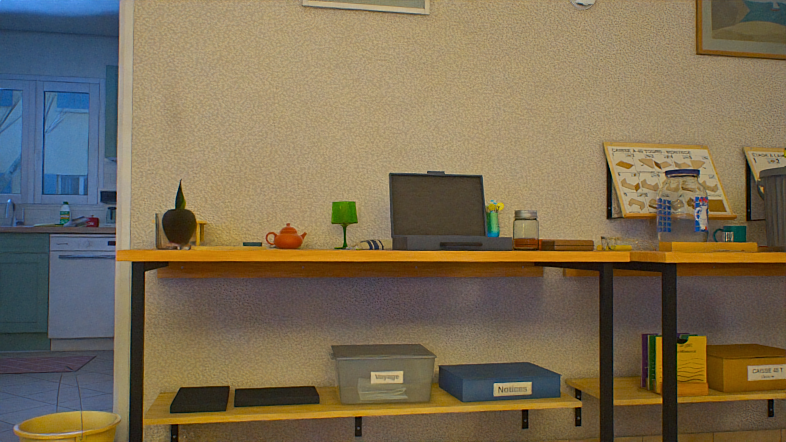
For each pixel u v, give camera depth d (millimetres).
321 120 2430
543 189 2581
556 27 2607
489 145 2545
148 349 2301
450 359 2496
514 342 2544
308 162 2417
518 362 2486
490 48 2555
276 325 2382
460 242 1952
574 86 2615
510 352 2540
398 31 2491
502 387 2210
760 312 2741
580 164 2611
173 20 2343
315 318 2408
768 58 2767
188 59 2348
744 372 2368
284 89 2408
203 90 2356
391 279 2462
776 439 2729
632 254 2067
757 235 2747
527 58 2582
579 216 2605
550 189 2586
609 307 2014
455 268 2476
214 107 2361
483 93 2546
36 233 4985
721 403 2698
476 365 2420
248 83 2385
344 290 2430
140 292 1769
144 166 2313
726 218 2526
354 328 2433
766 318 2745
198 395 2145
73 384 3881
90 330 5022
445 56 2522
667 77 2690
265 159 2389
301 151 2414
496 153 2549
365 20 2469
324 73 2436
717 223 2715
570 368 2583
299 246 2291
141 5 2325
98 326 5033
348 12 2458
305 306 2402
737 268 2691
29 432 2080
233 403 2148
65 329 4990
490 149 2545
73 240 5012
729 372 2353
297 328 2395
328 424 2407
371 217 2455
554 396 2253
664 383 1949
